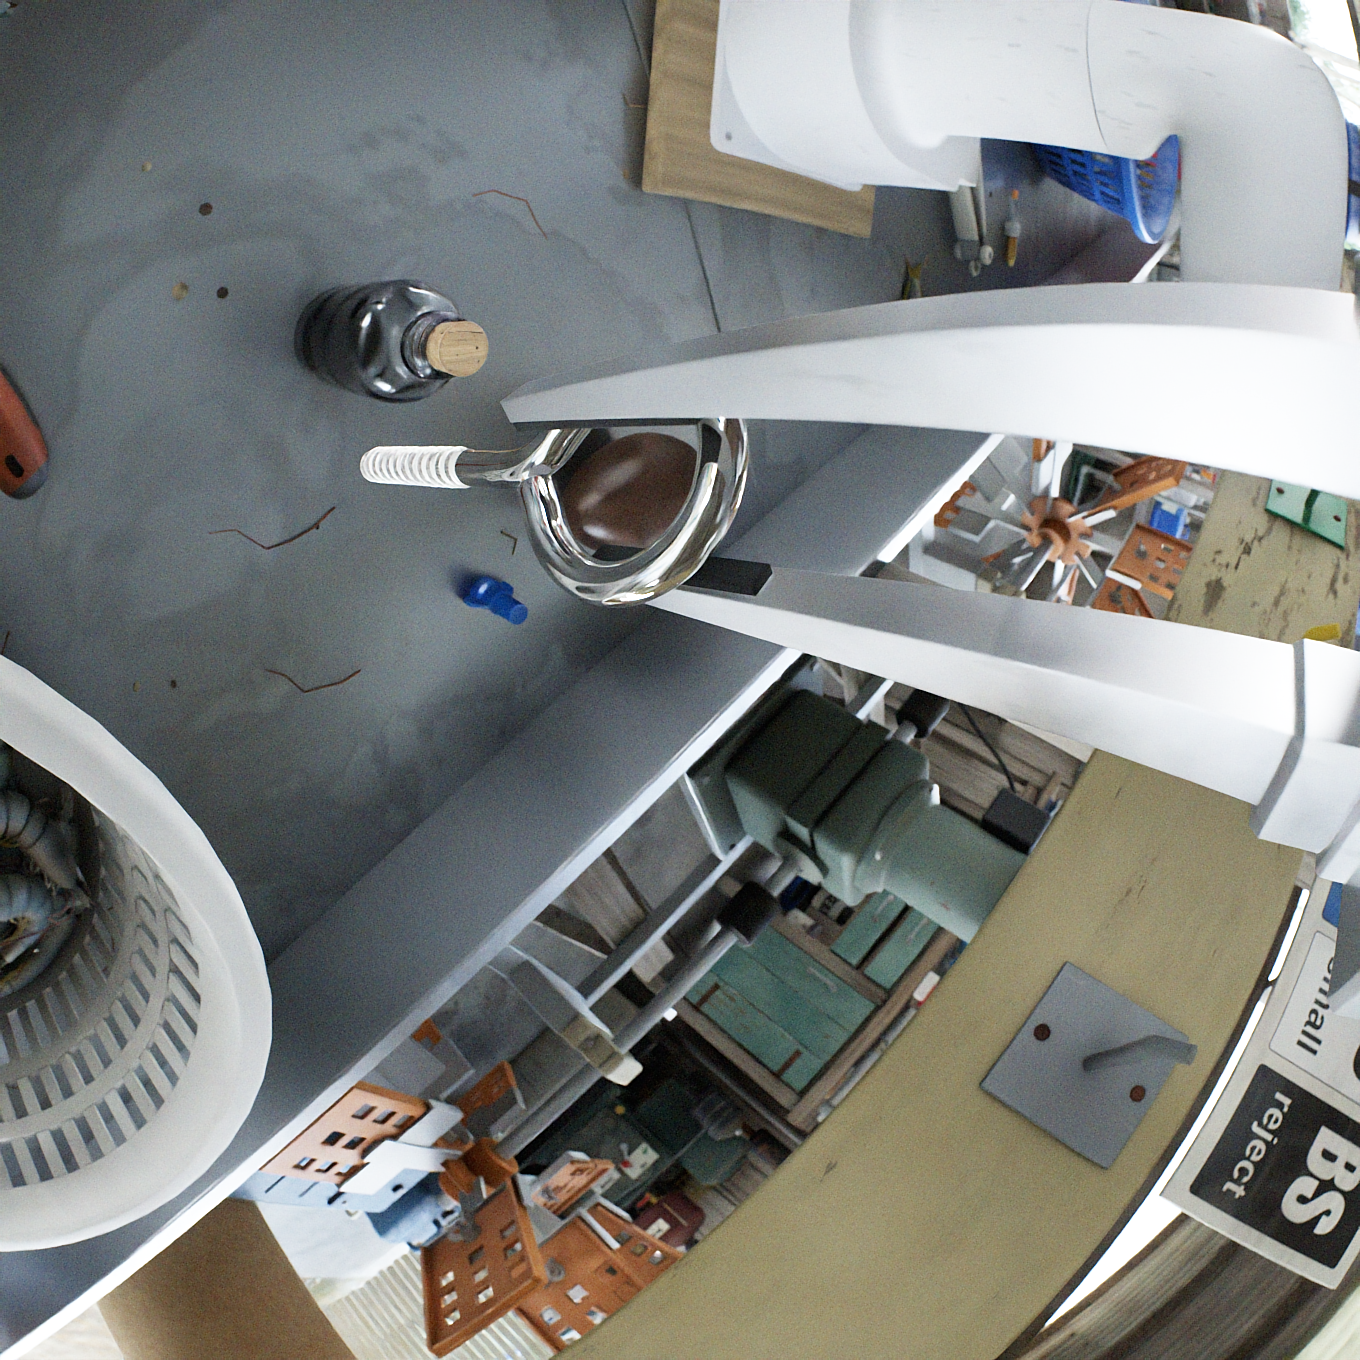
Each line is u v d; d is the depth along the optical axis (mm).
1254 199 152
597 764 363
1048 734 342
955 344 52
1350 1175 130
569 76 227
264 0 132
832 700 1394
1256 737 57
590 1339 181
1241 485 361
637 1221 1932
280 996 314
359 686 306
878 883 860
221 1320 750
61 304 150
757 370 66
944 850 799
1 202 113
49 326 150
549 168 248
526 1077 2209
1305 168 125
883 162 269
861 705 1244
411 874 347
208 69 138
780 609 94
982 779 3279
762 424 416
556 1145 2150
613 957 1059
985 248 456
